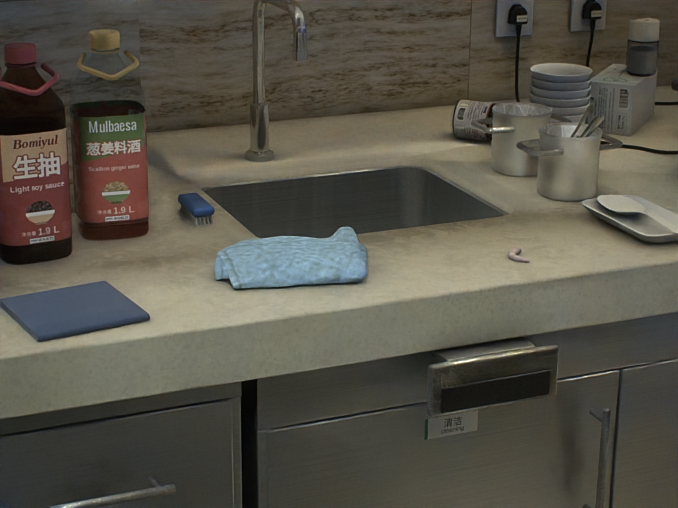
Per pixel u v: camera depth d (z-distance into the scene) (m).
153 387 1.860
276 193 2.569
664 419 2.245
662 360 2.217
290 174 2.578
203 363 1.878
